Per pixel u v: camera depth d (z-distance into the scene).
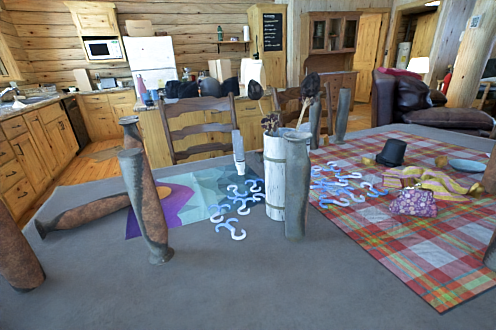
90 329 0.468
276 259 0.601
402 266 0.556
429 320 0.444
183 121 2.229
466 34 3.440
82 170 3.243
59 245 0.701
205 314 0.480
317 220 0.734
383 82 2.331
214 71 4.392
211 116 2.300
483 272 0.531
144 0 4.415
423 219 0.705
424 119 2.243
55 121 3.153
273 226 0.721
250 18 5.003
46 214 0.851
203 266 0.595
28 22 4.005
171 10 4.608
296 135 0.571
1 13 3.683
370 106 5.954
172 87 2.397
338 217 0.739
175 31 4.757
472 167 0.979
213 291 0.527
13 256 0.519
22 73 3.870
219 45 5.140
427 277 0.526
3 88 3.315
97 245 0.690
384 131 1.512
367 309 0.469
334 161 1.130
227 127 1.513
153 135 2.180
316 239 0.658
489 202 0.763
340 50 4.973
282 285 0.531
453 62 4.967
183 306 0.499
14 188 2.093
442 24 4.560
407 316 0.453
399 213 0.728
